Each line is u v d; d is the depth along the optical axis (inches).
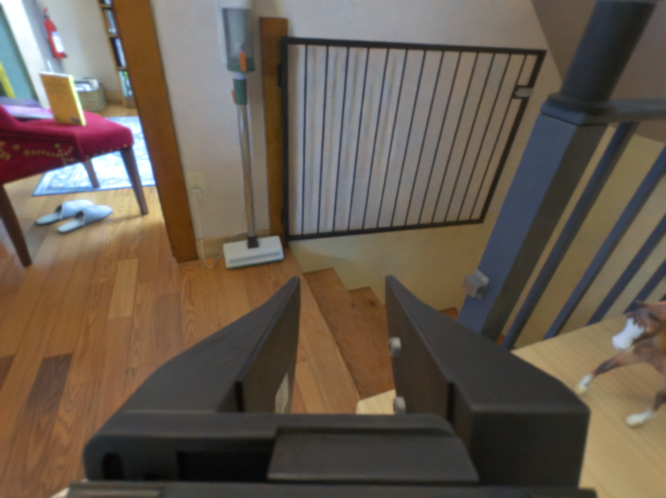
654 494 11.60
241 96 45.58
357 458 2.00
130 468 2.20
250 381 2.91
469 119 65.49
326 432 2.19
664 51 46.31
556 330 21.40
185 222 56.28
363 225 65.98
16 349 44.23
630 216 16.72
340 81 53.05
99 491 2.10
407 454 2.02
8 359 43.01
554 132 11.79
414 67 55.94
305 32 47.64
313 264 72.17
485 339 3.23
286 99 49.26
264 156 55.49
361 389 51.34
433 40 54.54
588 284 19.22
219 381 2.66
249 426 2.19
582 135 11.40
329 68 51.41
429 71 57.23
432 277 89.18
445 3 52.02
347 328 60.77
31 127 49.35
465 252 88.14
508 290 15.39
